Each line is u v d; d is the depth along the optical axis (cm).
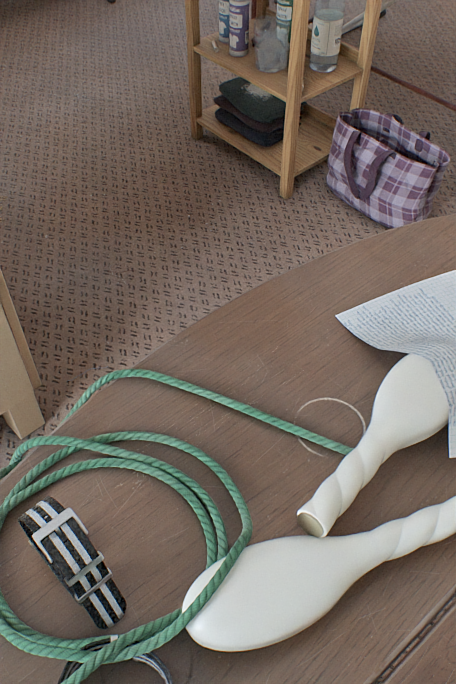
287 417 56.9
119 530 50.1
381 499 51.8
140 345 159.8
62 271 176.8
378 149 177.1
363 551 44.9
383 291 67.2
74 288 172.6
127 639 41.4
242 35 185.7
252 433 55.8
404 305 65.8
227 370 60.4
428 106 233.7
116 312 167.0
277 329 63.7
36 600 46.6
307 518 45.1
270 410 57.4
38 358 157.0
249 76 183.0
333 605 43.7
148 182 203.3
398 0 293.2
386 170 177.5
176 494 52.1
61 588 47.2
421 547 49.2
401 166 173.9
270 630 41.6
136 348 159.2
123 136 220.1
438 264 69.9
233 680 43.2
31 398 136.5
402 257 70.6
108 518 50.7
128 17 280.4
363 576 47.8
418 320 64.4
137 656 41.3
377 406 52.5
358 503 51.6
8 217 191.8
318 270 69.3
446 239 72.6
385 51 261.1
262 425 56.4
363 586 47.3
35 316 165.9
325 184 203.0
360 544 45.2
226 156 212.7
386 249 71.5
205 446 55.0
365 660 44.0
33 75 247.1
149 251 182.3
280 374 60.0
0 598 46.0
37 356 157.4
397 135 186.3
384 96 238.1
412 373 54.3
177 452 54.6
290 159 187.5
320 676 43.4
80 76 246.7
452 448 52.5
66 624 45.5
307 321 64.4
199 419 56.8
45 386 151.5
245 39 187.1
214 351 61.9
